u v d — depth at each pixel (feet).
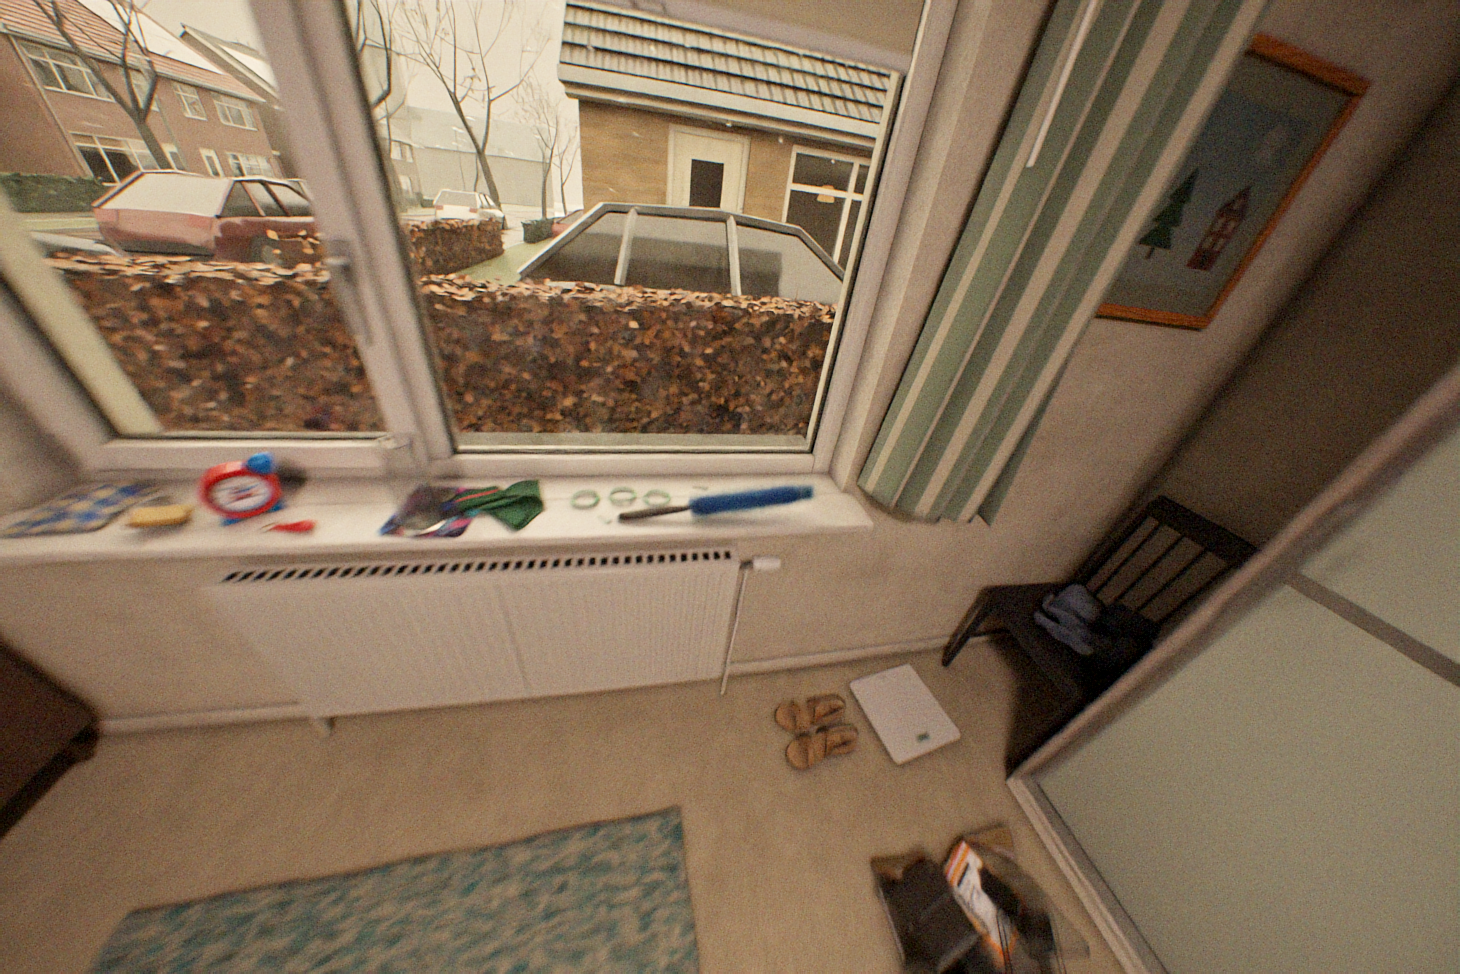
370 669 3.408
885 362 3.111
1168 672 2.997
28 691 3.074
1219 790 2.701
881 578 4.609
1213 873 2.713
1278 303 3.516
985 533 4.530
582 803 3.783
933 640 5.579
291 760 3.747
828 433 3.469
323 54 1.911
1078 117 1.878
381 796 3.619
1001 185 2.243
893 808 4.017
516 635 3.516
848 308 3.237
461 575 3.064
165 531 2.472
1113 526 4.983
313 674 3.318
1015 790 4.199
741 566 3.654
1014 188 2.181
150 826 3.210
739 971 2.982
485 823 3.561
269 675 3.703
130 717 3.656
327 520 2.732
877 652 5.451
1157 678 3.065
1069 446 4.018
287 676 3.276
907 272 2.798
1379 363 3.067
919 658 5.568
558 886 3.254
